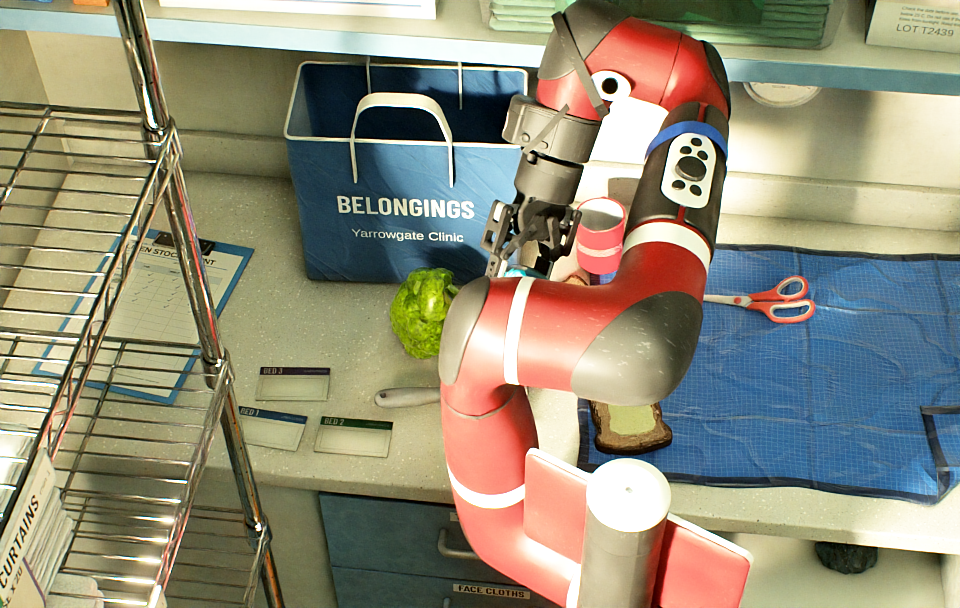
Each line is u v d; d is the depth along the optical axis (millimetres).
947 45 1605
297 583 2126
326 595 2144
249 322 2027
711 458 1850
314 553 2049
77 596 1284
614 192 2175
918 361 1965
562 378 1222
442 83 1979
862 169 2101
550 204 1540
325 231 1991
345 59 2062
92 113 1247
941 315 2028
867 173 2106
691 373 1954
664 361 1195
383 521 1919
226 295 2061
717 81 1428
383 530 1938
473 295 1230
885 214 2139
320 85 1997
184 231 1322
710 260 1321
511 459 1406
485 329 1222
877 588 2168
